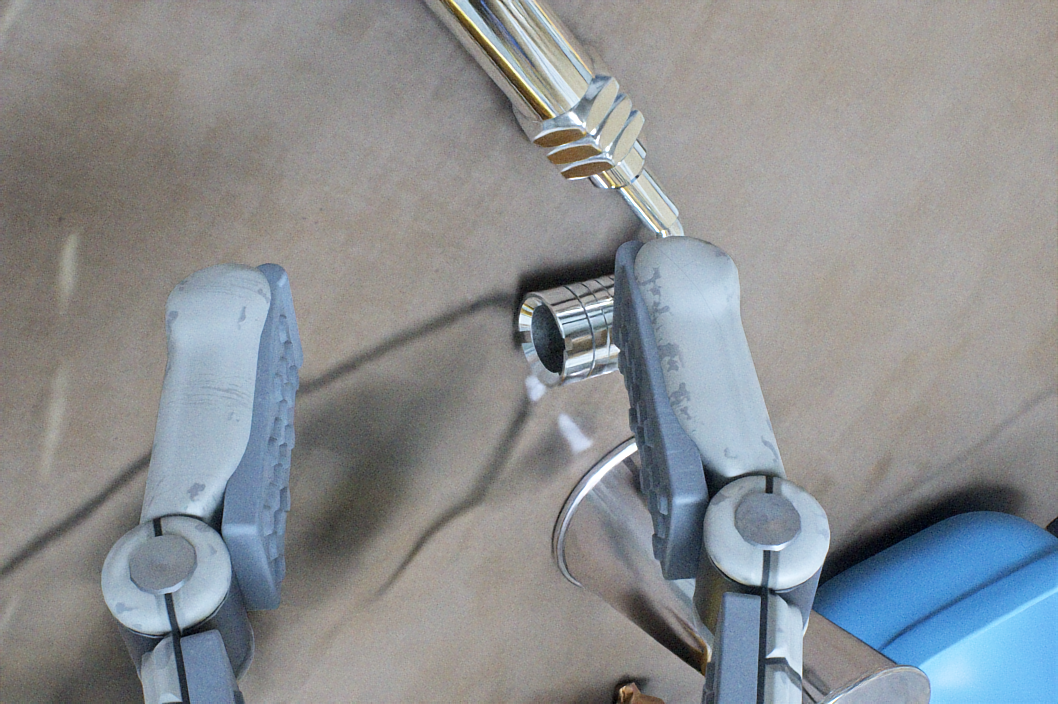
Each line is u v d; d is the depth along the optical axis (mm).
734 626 127
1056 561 368
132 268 224
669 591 298
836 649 276
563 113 226
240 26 210
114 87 205
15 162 204
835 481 366
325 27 217
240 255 233
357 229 242
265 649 290
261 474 139
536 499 309
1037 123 321
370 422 267
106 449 242
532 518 312
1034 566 366
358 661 310
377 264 249
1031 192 335
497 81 222
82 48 199
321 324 250
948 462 390
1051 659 422
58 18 195
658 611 300
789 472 353
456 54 232
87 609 261
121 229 219
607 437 309
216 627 132
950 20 286
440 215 249
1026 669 431
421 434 279
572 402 296
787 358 325
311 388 258
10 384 225
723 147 275
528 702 354
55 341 225
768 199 290
